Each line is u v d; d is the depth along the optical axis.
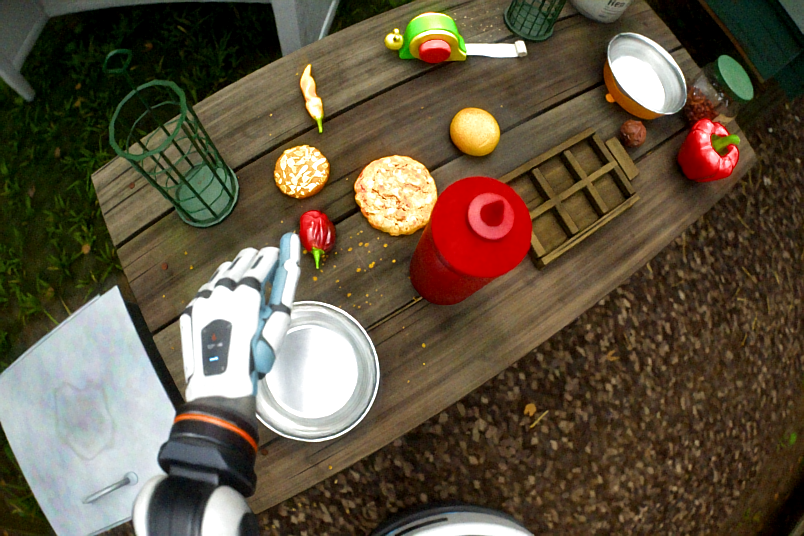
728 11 0.837
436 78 0.607
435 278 0.444
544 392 1.274
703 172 0.547
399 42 0.578
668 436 1.270
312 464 0.507
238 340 0.328
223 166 0.516
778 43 0.736
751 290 1.389
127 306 0.740
